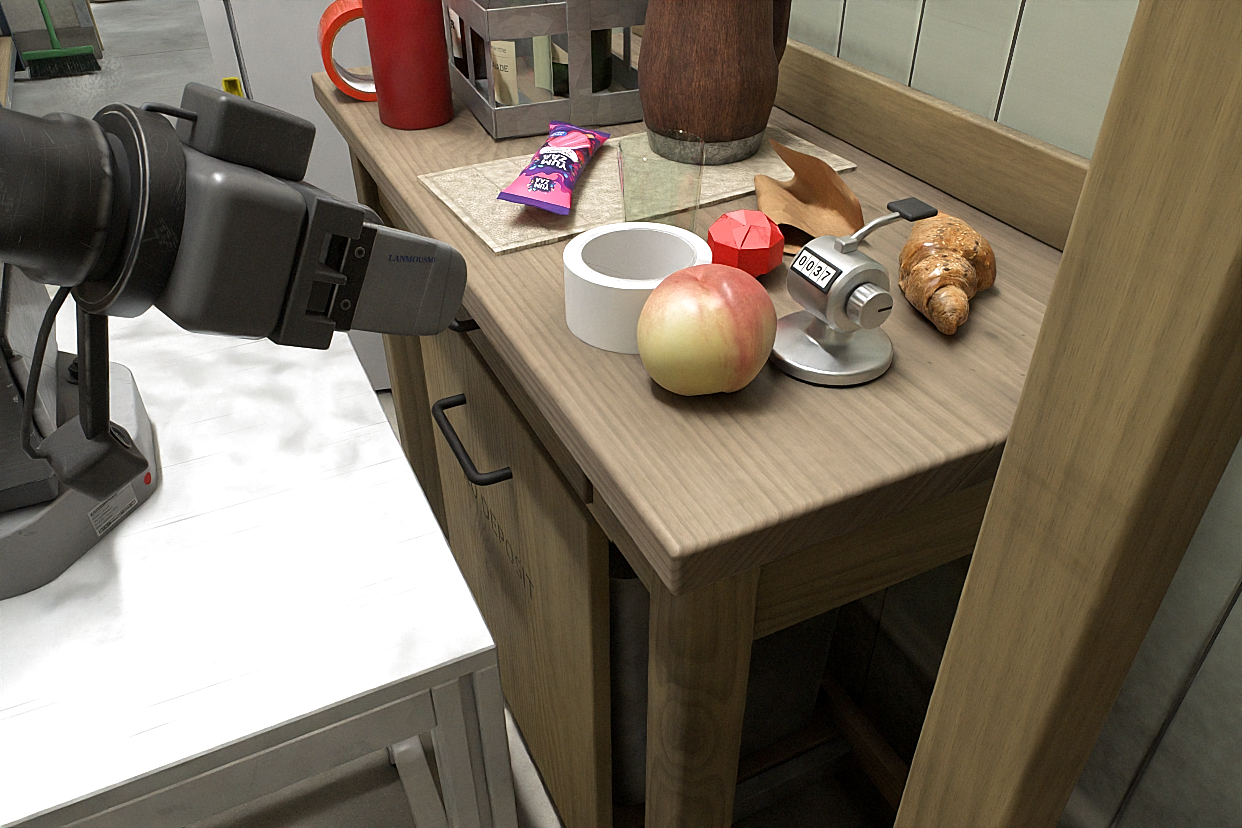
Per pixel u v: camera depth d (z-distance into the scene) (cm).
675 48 82.0
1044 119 74.5
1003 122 78.2
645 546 50.6
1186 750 78.0
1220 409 23.8
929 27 82.8
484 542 112.8
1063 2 70.5
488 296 68.8
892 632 112.5
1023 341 63.2
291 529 60.8
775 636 102.9
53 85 400.7
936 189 84.3
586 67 93.6
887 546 62.6
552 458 79.7
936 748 36.0
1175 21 20.6
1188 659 75.5
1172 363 22.7
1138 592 27.7
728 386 56.0
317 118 175.6
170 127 30.6
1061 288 25.1
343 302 34.3
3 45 399.2
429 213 80.7
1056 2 71.0
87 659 52.4
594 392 58.6
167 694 50.4
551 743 107.5
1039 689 29.9
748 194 83.2
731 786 67.6
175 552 59.1
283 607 55.3
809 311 59.7
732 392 58.6
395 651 52.6
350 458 66.7
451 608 55.2
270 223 30.4
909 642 109.9
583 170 87.3
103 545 59.7
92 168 28.5
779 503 50.1
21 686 50.9
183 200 29.8
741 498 50.4
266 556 58.8
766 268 68.2
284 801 132.1
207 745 47.9
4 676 51.5
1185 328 22.2
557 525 80.9
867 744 113.8
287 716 49.2
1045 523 27.8
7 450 52.8
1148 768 82.3
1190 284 21.8
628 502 51.2
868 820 129.2
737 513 49.5
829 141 94.3
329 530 60.6
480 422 97.8
